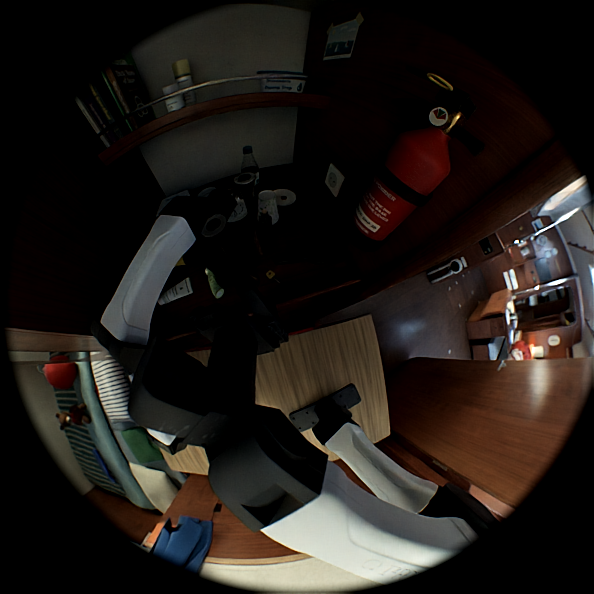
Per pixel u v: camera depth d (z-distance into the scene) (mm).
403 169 127
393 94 97
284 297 449
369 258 401
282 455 60
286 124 412
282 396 349
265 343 191
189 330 353
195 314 170
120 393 370
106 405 290
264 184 558
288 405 344
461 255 1114
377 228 237
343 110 208
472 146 50
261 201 406
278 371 366
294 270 474
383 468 105
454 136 61
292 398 351
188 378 80
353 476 377
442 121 55
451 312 1590
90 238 113
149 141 205
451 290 1690
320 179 475
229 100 153
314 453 78
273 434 71
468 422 287
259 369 360
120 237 211
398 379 1065
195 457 234
